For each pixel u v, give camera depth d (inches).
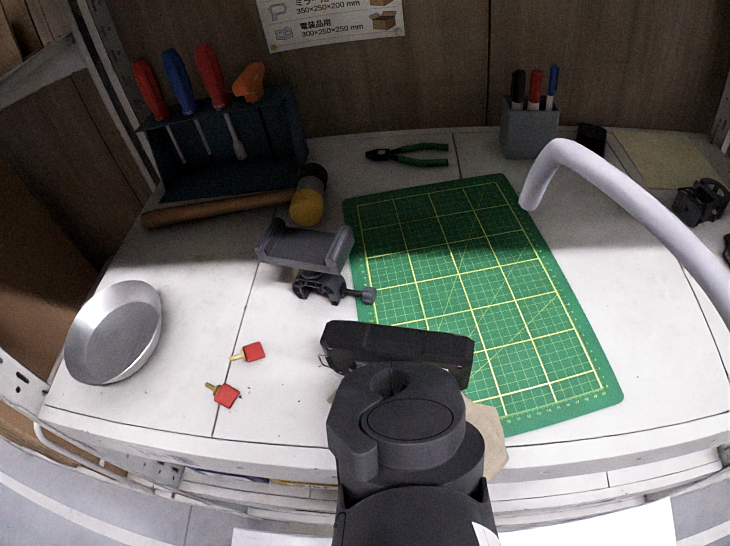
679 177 19.93
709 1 16.93
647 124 25.84
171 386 15.51
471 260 17.81
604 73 23.46
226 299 18.38
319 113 28.26
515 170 21.98
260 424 14.03
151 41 23.57
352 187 22.73
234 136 23.25
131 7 21.38
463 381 12.88
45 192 34.95
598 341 14.14
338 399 7.24
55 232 34.74
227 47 24.28
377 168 23.67
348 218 20.80
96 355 16.31
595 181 2.56
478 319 15.72
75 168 32.52
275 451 13.27
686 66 21.41
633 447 11.26
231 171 25.73
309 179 21.15
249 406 14.58
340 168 24.19
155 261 20.98
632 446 11.30
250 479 24.83
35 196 35.41
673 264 16.00
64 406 15.18
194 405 14.81
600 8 19.98
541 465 11.64
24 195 30.55
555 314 15.29
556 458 11.69
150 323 17.22
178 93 20.51
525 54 23.44
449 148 24.20
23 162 31.67
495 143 24.05
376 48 24.20
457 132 25.40
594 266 16.71
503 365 14.22
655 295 15.11
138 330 17.02
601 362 13.54
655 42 20.76
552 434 12.27
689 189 17.36
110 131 29.45
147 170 27.49
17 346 28.58
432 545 3.84
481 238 18.63
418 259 18.28
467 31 22.76
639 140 22.82
